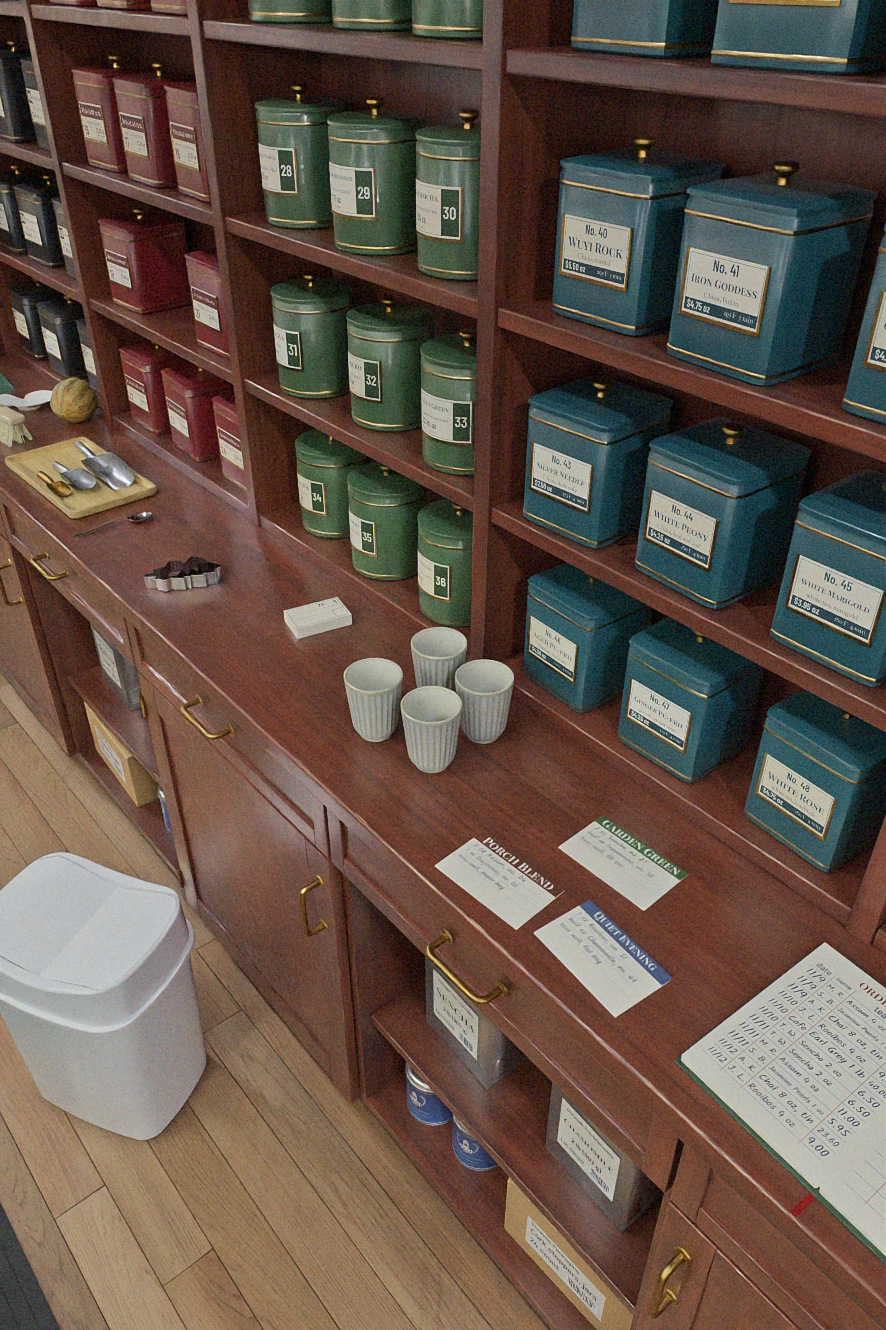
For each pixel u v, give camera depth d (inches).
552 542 46.93
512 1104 58.82
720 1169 34.23
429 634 53.37
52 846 93.98
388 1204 67.27
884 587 35.21
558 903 42.69
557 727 52.10
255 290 62.01
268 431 67.24
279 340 60.00
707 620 41.29
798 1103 34.82
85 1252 64.75
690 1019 38.08
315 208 55.22
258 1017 79.02
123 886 68.38
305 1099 73.39
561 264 41.46
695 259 35.88
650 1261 45.03
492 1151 56.58
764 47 31.08
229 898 73.85
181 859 79.45
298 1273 63.75
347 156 48.66
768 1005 38.05
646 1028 37.75
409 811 47.21
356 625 60.19
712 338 36.56
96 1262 64.26
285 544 68.35
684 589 42.42
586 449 43.66
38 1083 71.76
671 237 39.03
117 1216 66.59
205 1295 62.69
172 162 64.69
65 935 64.96
